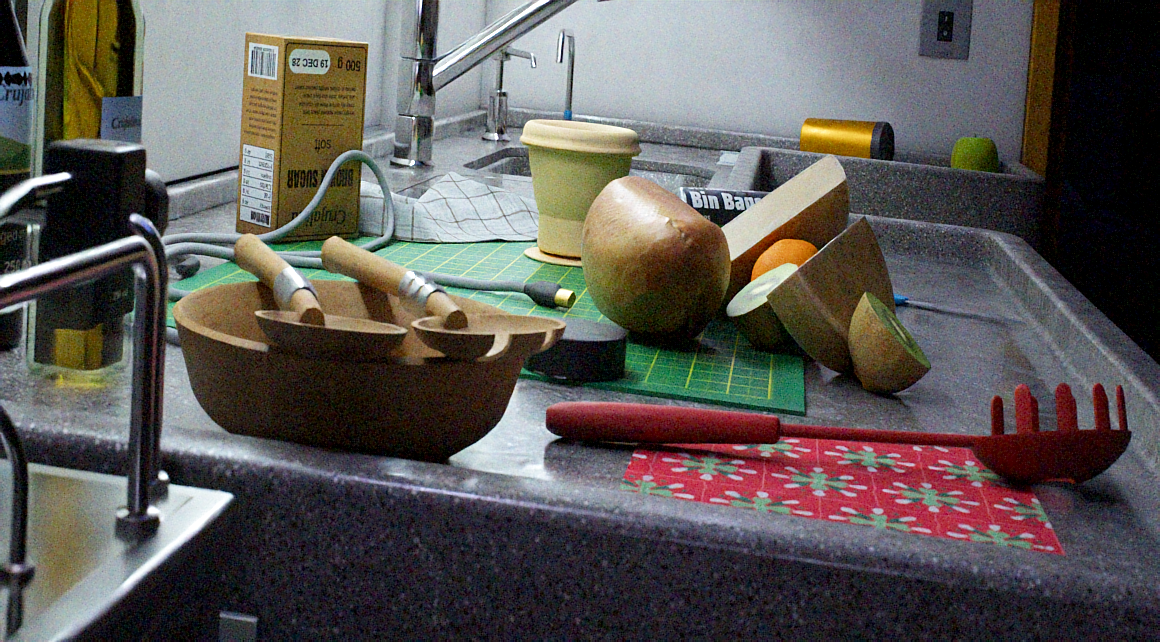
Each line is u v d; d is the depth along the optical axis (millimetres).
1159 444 864
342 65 1350
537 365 942
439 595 602
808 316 1006
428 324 715
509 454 781
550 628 596
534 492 604
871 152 2590
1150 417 889
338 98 1350
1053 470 794
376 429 684
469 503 599
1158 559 717
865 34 2740
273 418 685
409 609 604
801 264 1110
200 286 1105
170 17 1402
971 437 811
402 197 1517
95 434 625
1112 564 587
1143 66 5908
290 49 1306
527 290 1164
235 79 1577
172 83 1417
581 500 600
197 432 639
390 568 604
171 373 872
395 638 606
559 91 2829
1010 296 1436
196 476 615
